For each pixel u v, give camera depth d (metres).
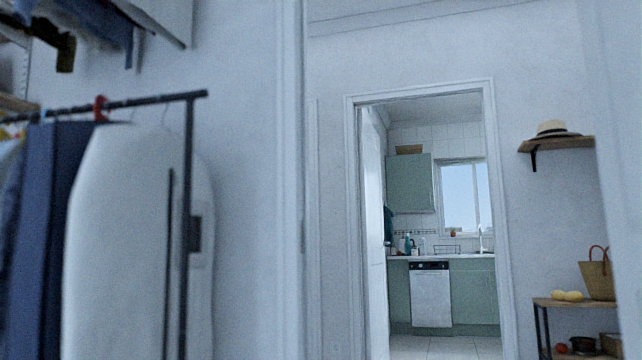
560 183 2.738
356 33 3.293
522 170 2.812
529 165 2.805
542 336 2.629
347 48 3.293
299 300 1.343
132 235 1.029
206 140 1.530
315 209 3.143
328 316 3.005
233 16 1.584
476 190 5.651
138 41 1.688
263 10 1.552
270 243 1.401
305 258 1.404
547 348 2.352
